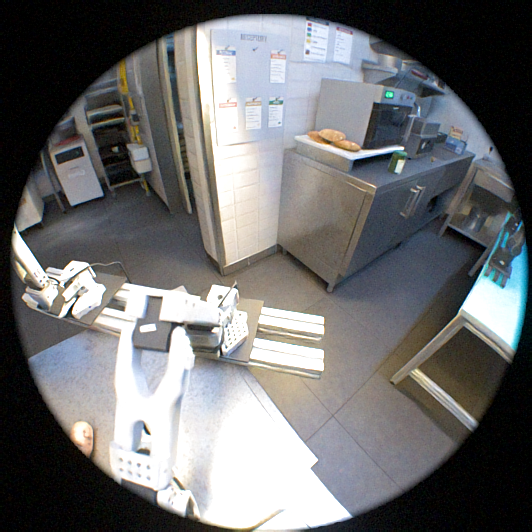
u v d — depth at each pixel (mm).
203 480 290
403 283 1870
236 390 391
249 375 460
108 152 2660
